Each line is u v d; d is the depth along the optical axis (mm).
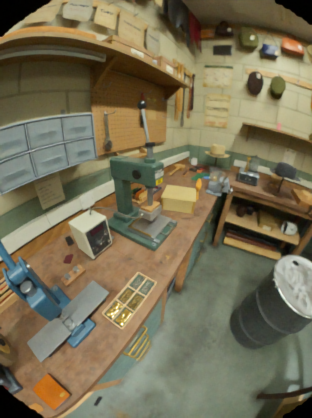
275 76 903
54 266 521
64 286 454
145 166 538
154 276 532
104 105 653
